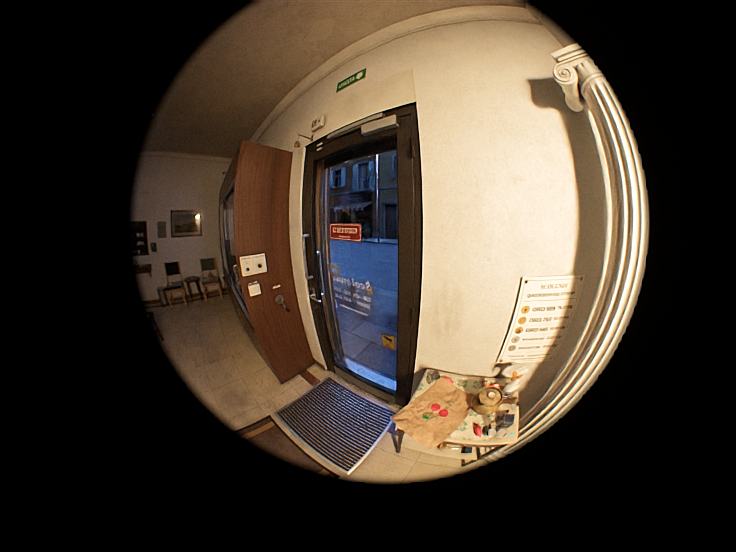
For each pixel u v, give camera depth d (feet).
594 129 0.822
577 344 0.926
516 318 1.615
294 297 4.125
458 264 2.126
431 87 2.159
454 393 1.535
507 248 1.789
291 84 3.823
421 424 1.044
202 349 2.264
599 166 0.902
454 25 1.667
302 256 3.980
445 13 1.484
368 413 2.443
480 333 1.911
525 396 1.202
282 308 3.693
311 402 2.494
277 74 3.114
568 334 1.100
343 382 3.603
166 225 3.777
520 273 1.682
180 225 4.893
